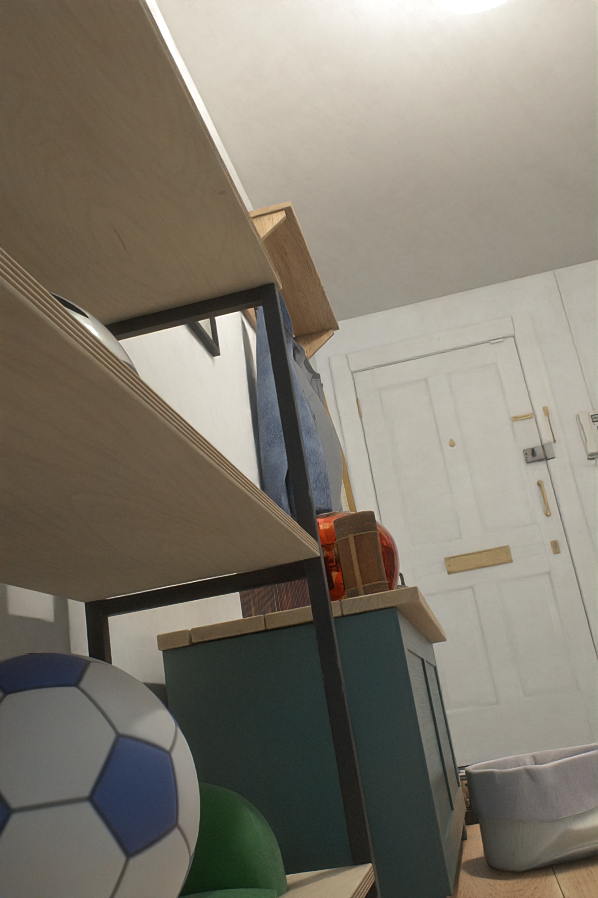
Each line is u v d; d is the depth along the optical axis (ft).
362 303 14.562
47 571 2.897
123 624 4.126
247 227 3.370
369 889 3.057
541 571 13.203
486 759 12.629
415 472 14.054
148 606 3.524
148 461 1.973
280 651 4.083
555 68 9.778
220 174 3.028
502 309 14.504
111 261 3.446
